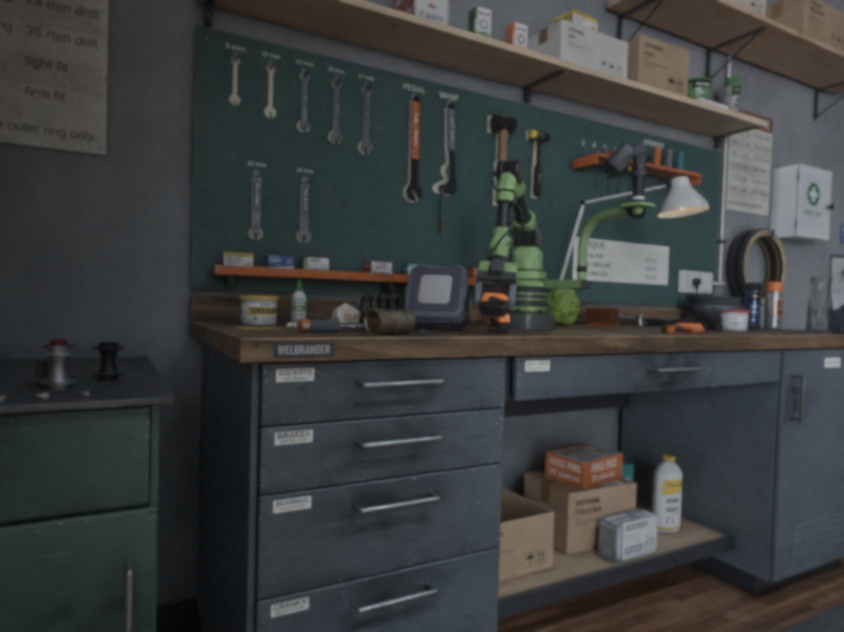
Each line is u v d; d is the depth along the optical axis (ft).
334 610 3.813
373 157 6.219
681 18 7.984
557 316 6.598
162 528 5.419
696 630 5.763
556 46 6.644
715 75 8.834
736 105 8.452
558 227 7.524
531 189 7.283
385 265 6.110
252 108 5.582
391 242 6.365
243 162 5.562
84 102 4.959
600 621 5.869
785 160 10.075
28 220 4.814
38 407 2.915
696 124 8.464
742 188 9.488
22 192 4.786
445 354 4.076
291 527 3.647
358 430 3.844
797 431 6.404
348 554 3.845
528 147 7.232
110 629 3.166
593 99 7.561
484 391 4.330
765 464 6.397
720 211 9.261
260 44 5.594
